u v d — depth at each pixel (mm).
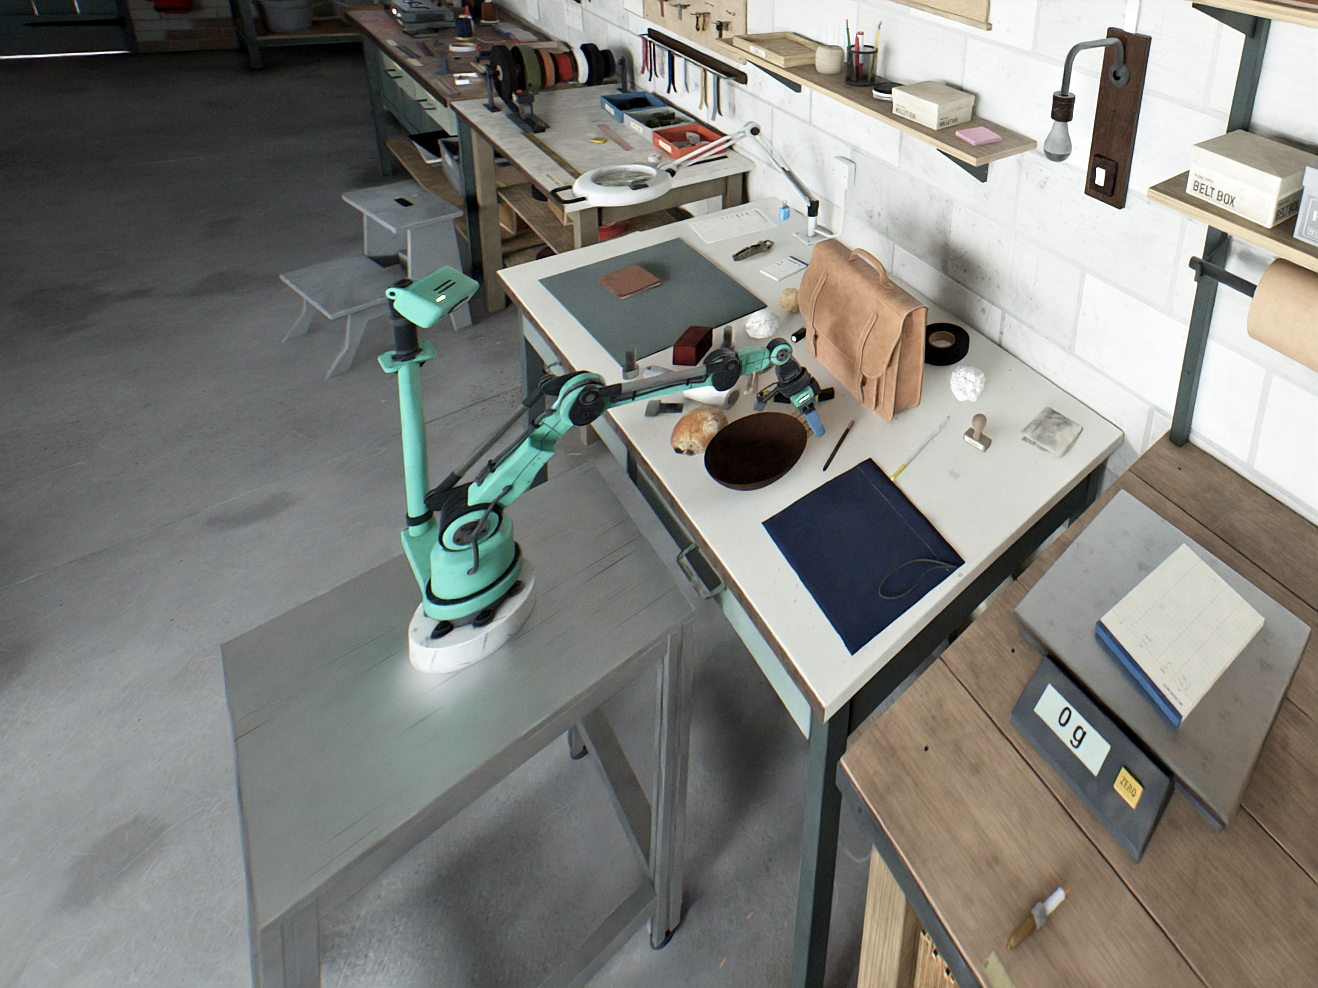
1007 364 1805
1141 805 916
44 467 2300
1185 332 1495
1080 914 850
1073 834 909
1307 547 1319
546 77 2843
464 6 4181
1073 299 1686
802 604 1202
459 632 1182
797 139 2388
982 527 1364
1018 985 799
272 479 2286
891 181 2085
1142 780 933
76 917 1483
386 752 1085
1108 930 842
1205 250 1394
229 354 2746
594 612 1264
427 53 3326
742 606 1218
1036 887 864
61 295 2988
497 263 3016
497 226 2979
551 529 1395
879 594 1224
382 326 2931
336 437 2435
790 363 1402
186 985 1410
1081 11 1554
